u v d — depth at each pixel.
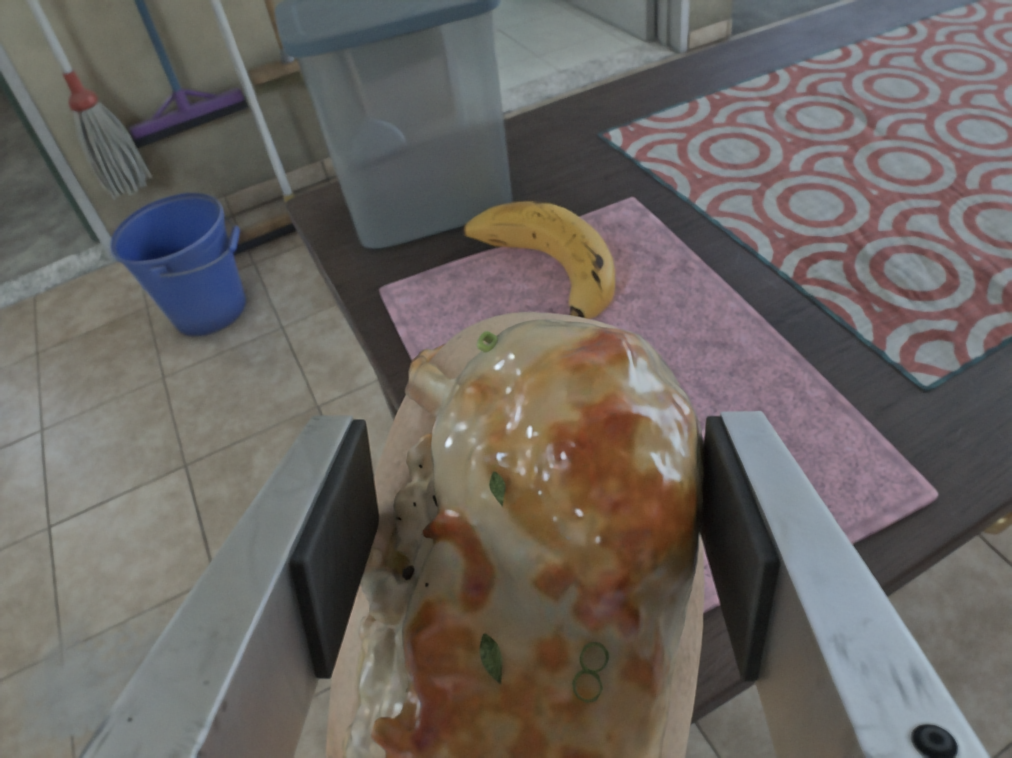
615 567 0.089
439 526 0.098
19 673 1.250
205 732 0.060
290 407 1.610
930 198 0.606
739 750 1.046
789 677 0.075
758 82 0.768
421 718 0.091
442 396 0.115
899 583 0.398
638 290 0.564
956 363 0.485
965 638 1.108
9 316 1.968
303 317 1.808
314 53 0.507
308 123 2.093
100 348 1.824
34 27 1.625
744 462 0.094
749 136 0.698
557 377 0.097
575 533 0.091
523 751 0.088
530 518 0.093
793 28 0.851
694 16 2.461
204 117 1.895
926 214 0.593
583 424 0.093
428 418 0.119
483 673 0.092
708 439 0.105
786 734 0.075
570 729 0.088
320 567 0.086
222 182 2.083
